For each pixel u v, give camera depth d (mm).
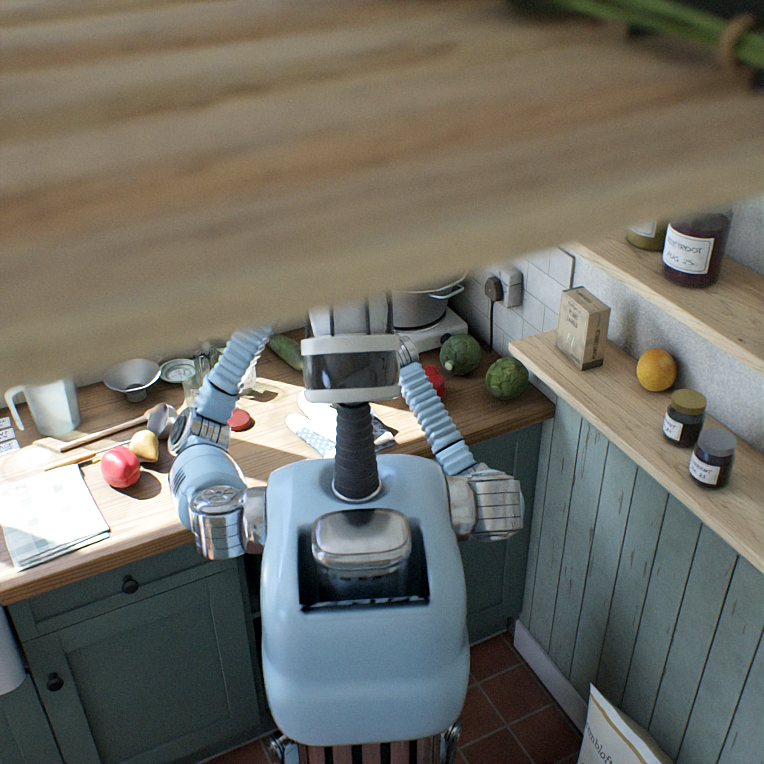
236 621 2043
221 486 1451
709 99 259
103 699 1990
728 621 1745
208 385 1652
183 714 2137
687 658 1899
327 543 1218
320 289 163
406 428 2034
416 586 1394
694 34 244
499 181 184
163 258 158
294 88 260
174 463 1568
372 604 1219
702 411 1526
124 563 1757
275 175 209
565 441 2103
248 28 301
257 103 227
